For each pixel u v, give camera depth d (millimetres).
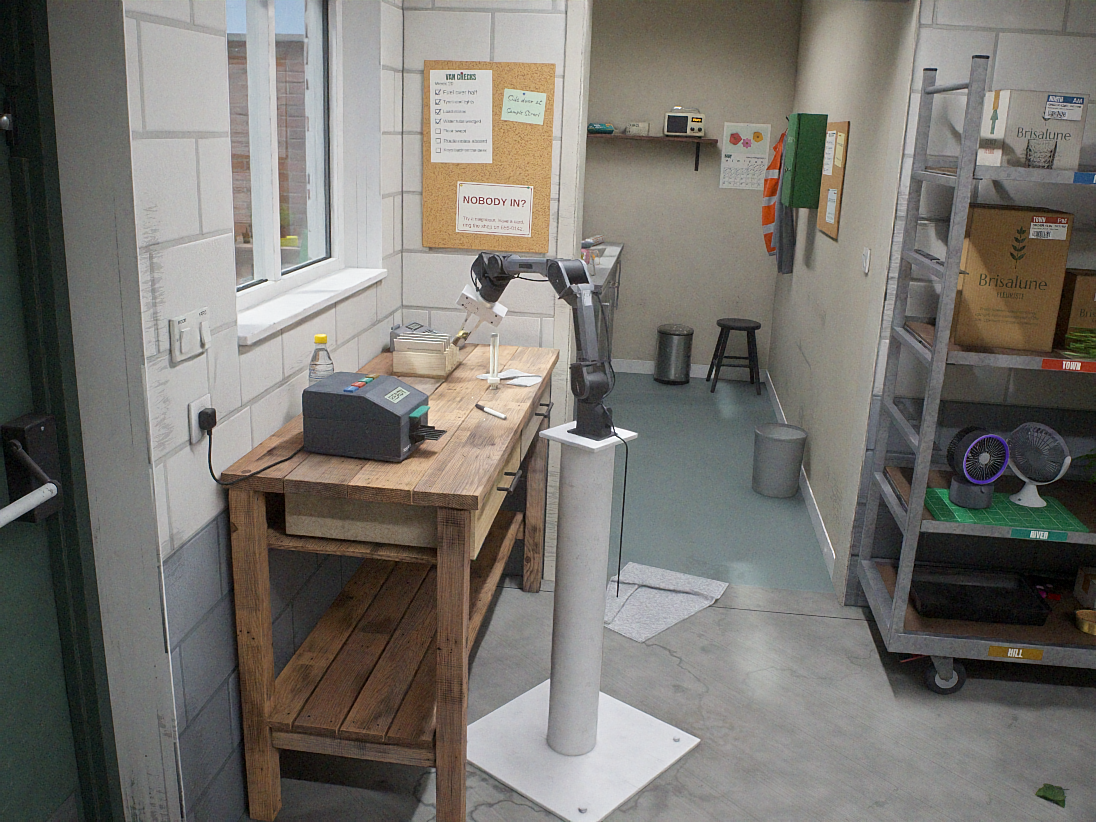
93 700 1945
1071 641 2923
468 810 2431
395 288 3397
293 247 6442
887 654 3250
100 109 1656
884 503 3459
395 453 2192
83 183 1696
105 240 1720
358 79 3053
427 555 2177
